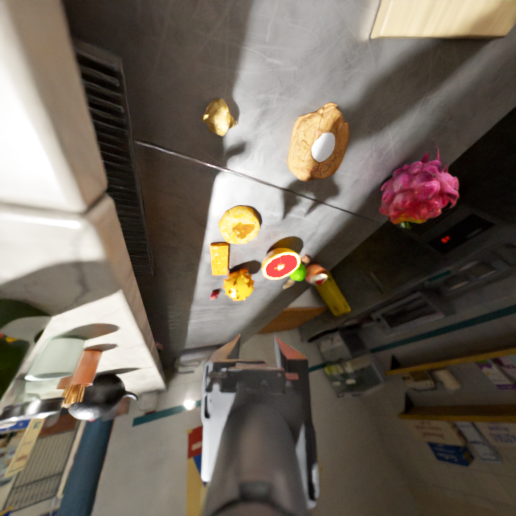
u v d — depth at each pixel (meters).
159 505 0.910
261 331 1.566
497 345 1.060
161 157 0.213
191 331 0.780
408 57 0.188
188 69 0.160
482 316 1.128
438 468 1.241
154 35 0.140
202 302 0.567
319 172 0.260
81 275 0.118
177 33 0.142
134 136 0.190
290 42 0.161
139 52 0.145
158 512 0.893
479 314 1.142
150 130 0.189
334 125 0.212
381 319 1.407
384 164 0.298
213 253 0.363
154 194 0.248
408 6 0.147
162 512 0.898
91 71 0.142
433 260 1.020
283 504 0.062
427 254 1.049
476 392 1.119
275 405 0.115
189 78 0.165
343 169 0.288
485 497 1.029
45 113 0.057
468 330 1.182
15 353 0.115
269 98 0.191
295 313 1.348
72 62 0.064
